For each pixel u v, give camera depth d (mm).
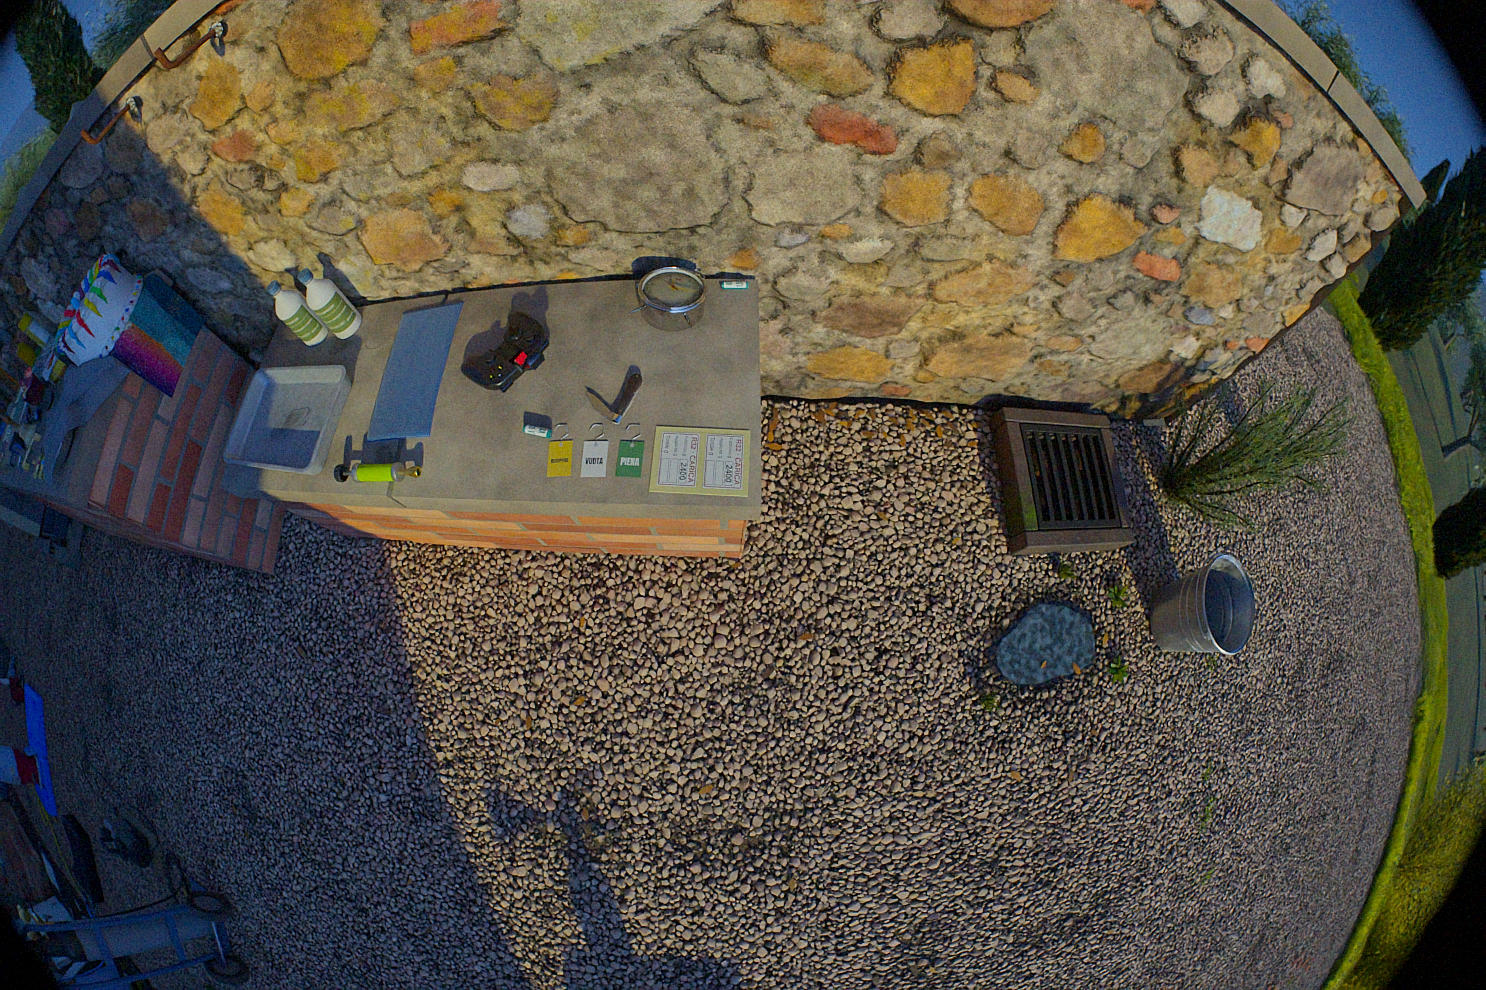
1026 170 638
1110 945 766
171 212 555
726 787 1033
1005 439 1269
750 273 943
